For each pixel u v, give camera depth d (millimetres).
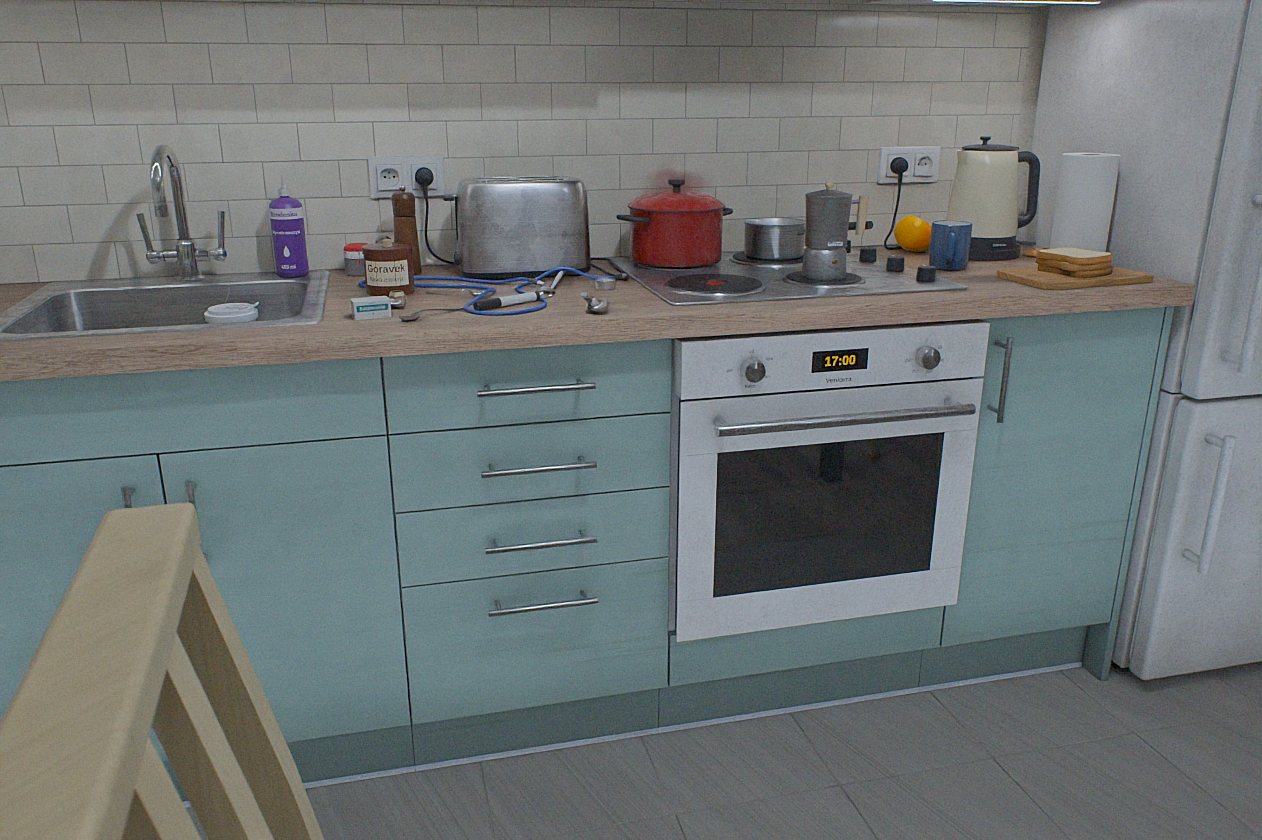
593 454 1765
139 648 446
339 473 1664
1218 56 1843
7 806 348
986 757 1987
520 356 1677
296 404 1611
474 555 1771
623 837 1779
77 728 390
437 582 1770
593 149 2166
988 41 2307
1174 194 1969
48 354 1461
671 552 1889
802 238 2130
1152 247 2036
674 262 2027
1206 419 1976
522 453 1732
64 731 388
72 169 1937
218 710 619
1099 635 2230
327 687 1782
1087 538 2099
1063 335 1926
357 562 1721
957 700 2172
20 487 1548
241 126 1985
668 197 2026
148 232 1944
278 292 1990
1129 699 2174
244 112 1979
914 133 2334
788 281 1914
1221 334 1920
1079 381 1969
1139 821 1812
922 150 2341
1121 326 1952
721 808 1850
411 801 1871
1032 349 1919
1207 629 2159
